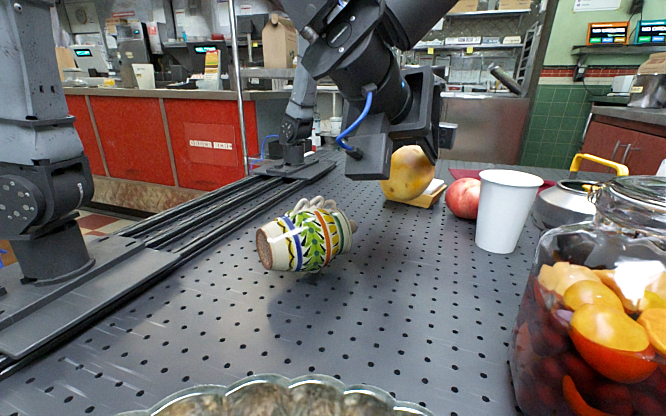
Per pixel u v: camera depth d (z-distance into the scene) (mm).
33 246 331
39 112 292
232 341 323
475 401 265
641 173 1171
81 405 256
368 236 556
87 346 314
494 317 363
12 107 279
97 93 1982
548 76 2500
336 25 262
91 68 2433
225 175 1901
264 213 649
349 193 781
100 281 372
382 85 288
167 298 386
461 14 4475
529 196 460
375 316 362
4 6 254
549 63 2470
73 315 317
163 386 273
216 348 314
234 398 196
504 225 483
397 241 540
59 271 351
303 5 236
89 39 7777
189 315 358
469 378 286
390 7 241
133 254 430
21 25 265
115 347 313
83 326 335
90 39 7797
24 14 267
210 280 423
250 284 416
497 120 2594
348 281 426
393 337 332
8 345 280
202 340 323
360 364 299
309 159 971
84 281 368
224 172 1895
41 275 344
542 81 2525
